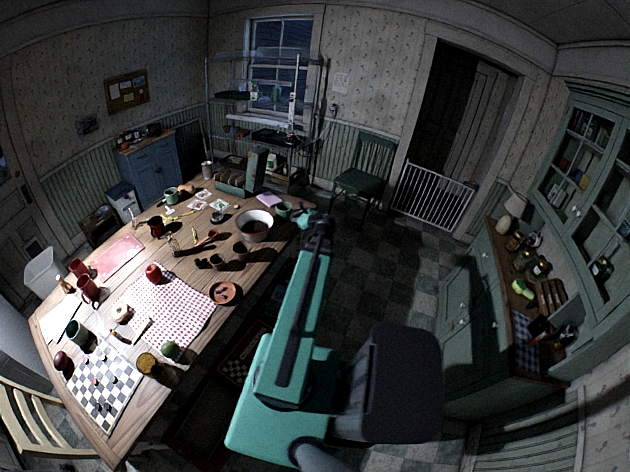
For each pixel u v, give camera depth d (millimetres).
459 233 2421
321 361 559
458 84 2344
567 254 602
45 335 469
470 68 2122
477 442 796
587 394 297
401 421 285
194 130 2812
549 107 1076
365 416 294
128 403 455
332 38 1750
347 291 1818
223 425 687
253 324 1036
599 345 292
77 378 429
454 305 1444
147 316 708
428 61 1529
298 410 454
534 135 1363
